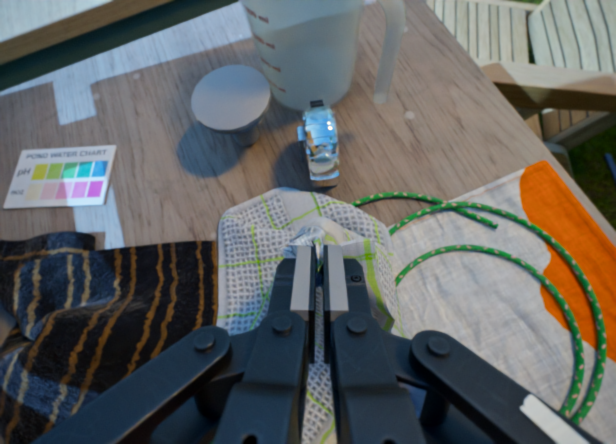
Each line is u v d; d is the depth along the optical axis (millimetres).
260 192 316
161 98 368
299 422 79
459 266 275
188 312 271
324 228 132
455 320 261
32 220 329
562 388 238
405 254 282
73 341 230
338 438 76
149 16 479
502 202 290
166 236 310
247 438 54
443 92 336
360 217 278
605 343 241
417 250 282
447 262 277
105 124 363
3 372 234
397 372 75
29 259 299
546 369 243
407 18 375
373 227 275
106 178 335
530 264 270
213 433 80
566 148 948
